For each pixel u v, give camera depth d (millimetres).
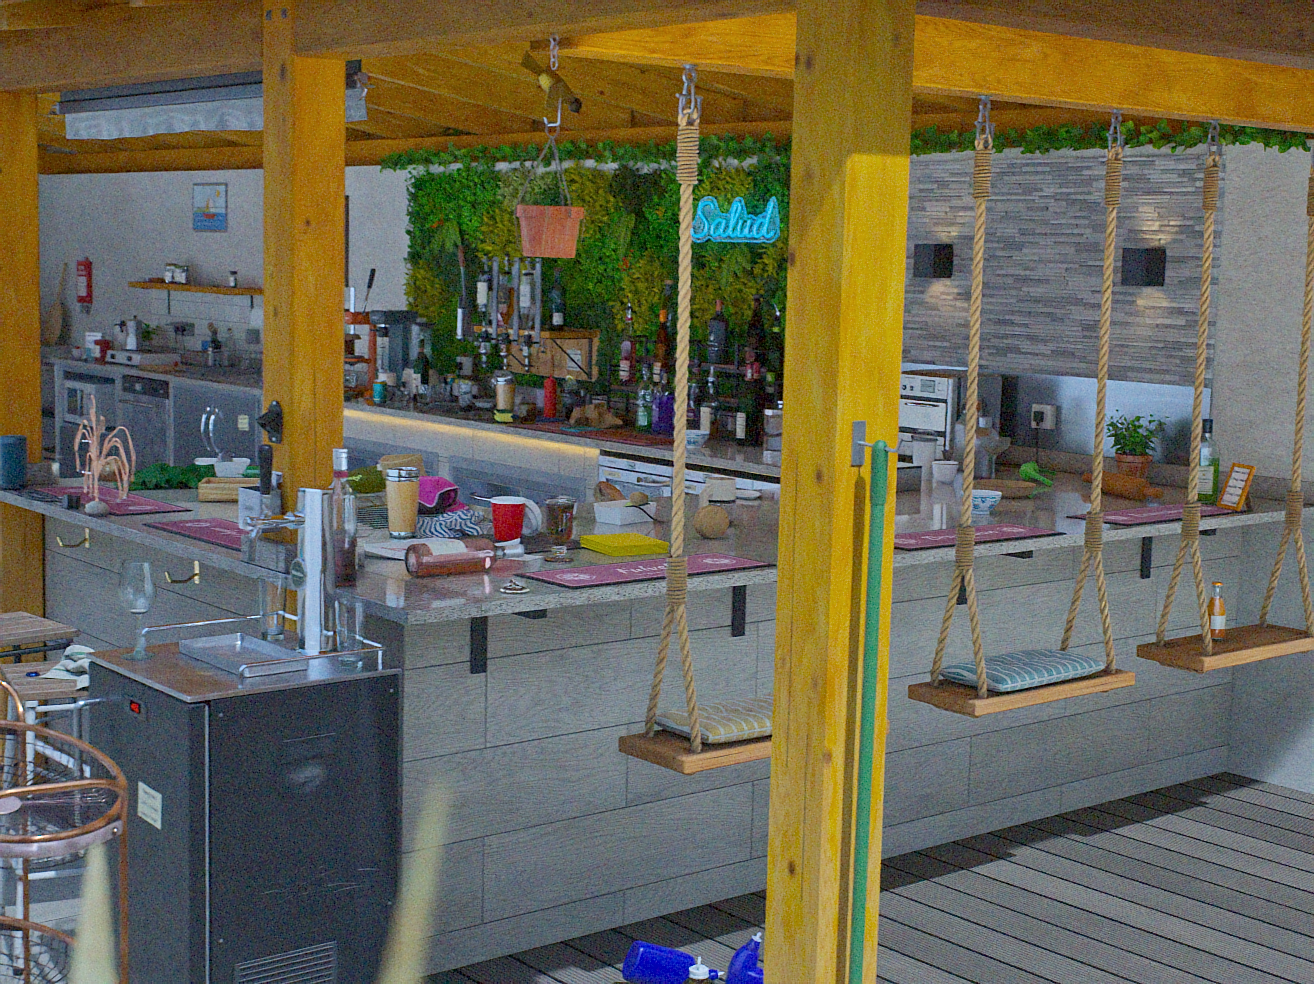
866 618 3086
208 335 11981
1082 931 4931
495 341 9126
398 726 4019
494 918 4618
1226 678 6449
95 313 13262
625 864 4861
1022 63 4600
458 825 4520
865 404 3096
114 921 4041
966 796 5669
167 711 3787
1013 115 7252
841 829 3171
